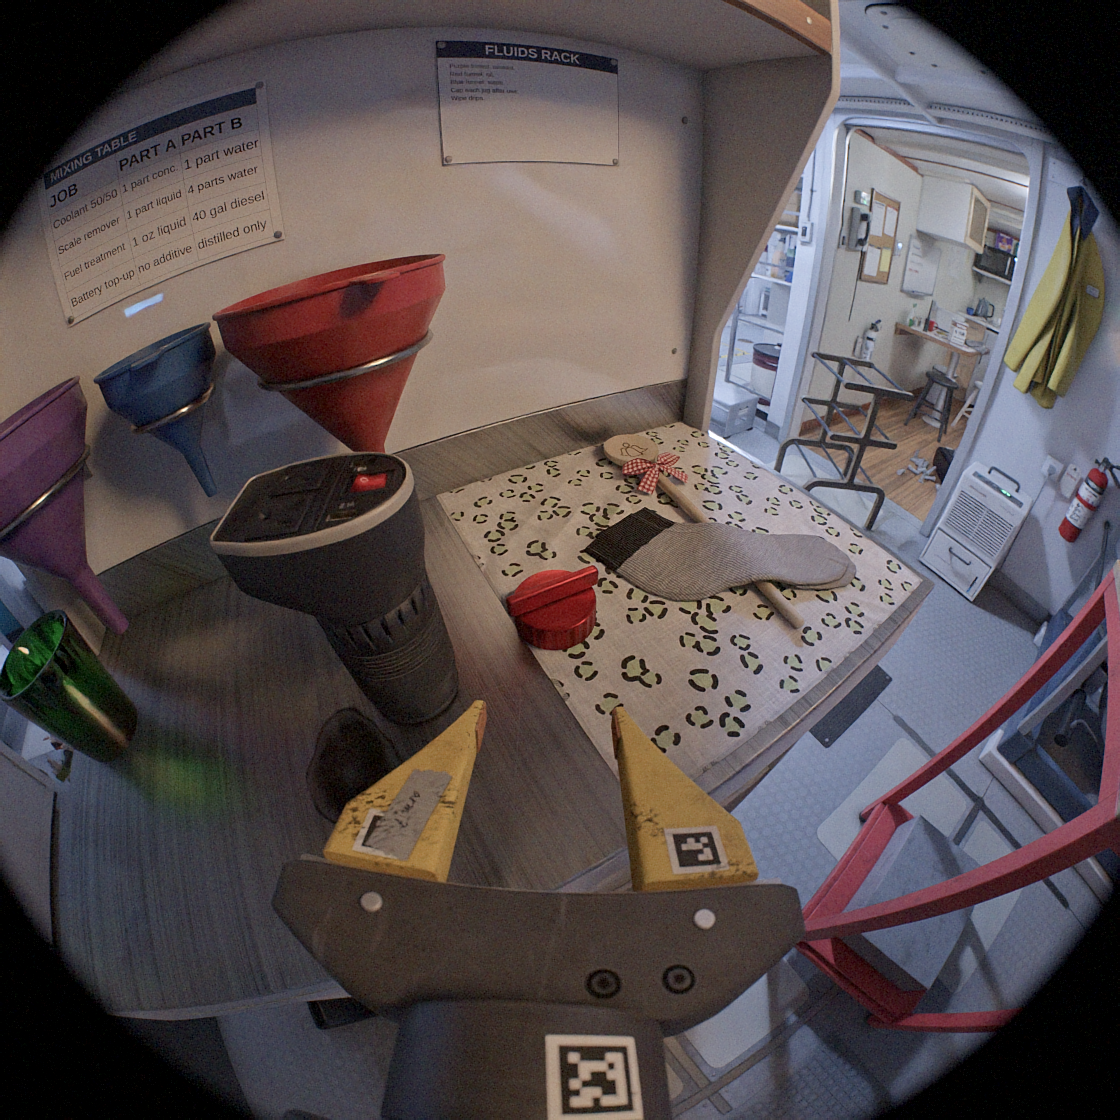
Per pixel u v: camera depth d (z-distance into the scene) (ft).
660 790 0.475
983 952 1.777
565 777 0.776
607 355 1.491
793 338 7.003
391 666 0.711
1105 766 0.607
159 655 0.966
